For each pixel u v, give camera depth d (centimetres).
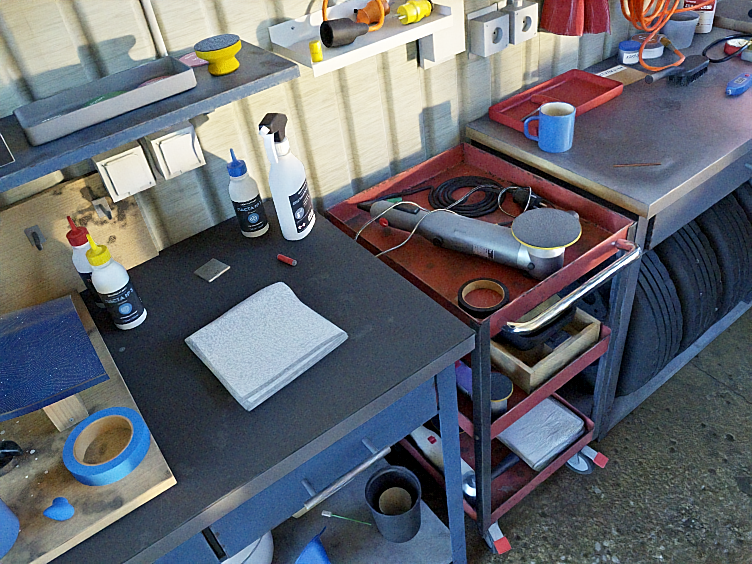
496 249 116.2
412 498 146.3
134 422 81.7
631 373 159.6
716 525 153.2
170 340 100.6
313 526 148.5
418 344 92.9
